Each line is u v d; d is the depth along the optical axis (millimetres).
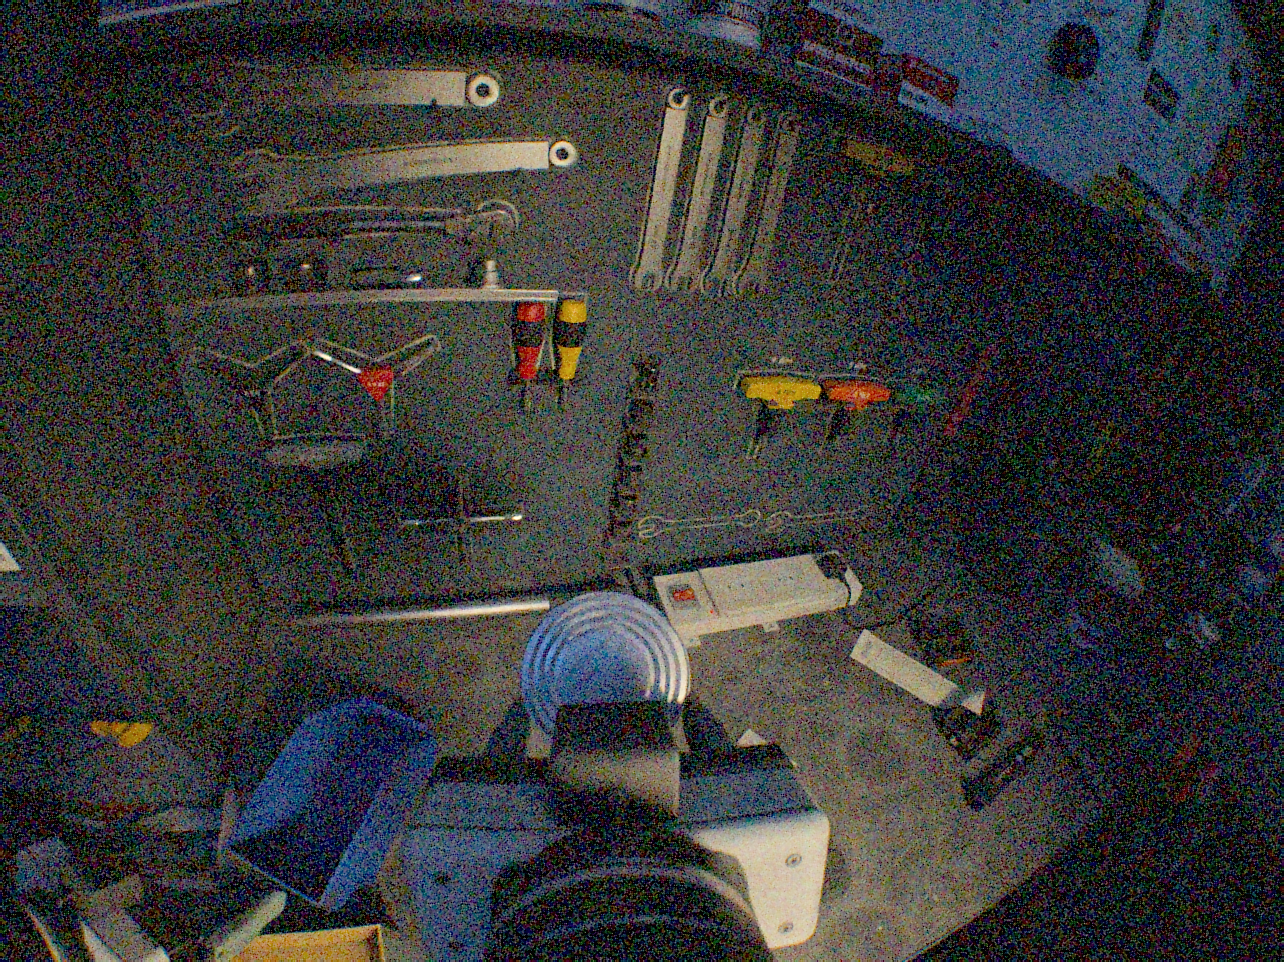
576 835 106
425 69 326
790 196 475
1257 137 559
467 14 254
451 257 430
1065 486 1062
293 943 297
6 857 602
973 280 599
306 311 416
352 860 332
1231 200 650
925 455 799
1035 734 584
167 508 387
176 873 645
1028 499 1029
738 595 706
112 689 339
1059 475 1014
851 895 426
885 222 517
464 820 113
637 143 410
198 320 383
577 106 377
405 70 320
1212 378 896
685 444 642
